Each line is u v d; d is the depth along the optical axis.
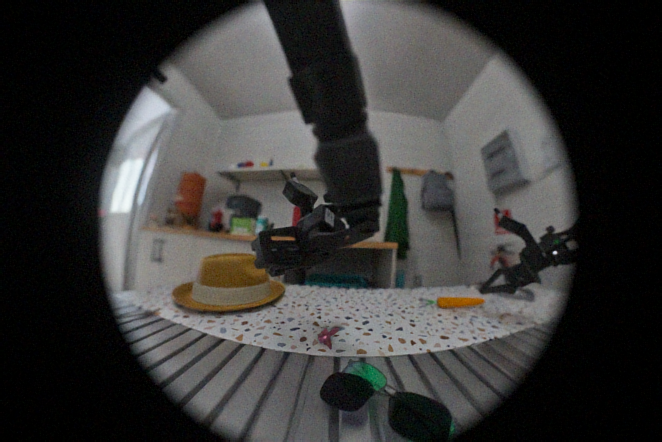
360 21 0.635
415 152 1.353
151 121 0.948
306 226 0.173
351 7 0.557
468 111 1.024
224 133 1.445
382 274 0.885
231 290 0.280
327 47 0.060
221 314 0.237
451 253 1.201
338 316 0.293
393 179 1.201
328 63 0.064
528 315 0.210
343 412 0.094
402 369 0.146
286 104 1.361
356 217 0.145
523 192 0.647
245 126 1.447
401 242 1.117
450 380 0.118
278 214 1.281
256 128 1.436
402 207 1.114
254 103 1.310
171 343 0.132
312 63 0.067
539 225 0.553
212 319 0.213
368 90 1.182
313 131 0.095
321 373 0.141
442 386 0.112
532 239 0.184
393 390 0.117
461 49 0.675
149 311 0.172
